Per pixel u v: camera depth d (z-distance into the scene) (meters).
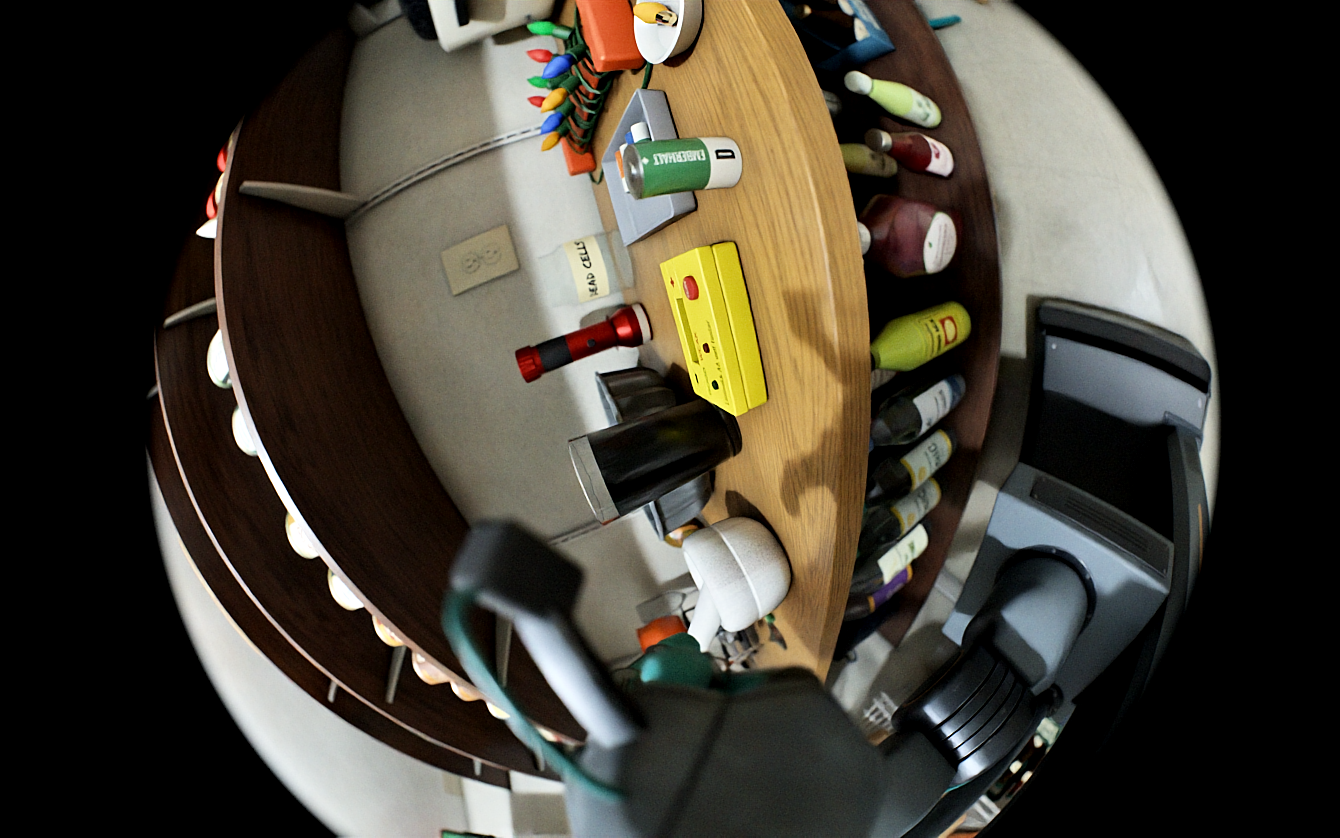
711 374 0.242
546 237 0.487
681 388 0.439
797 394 0.202
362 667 0.303
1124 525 0.100
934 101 0.237
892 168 0.383
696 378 0.275
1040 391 0.400
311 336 0.235
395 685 0.348
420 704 0.388
